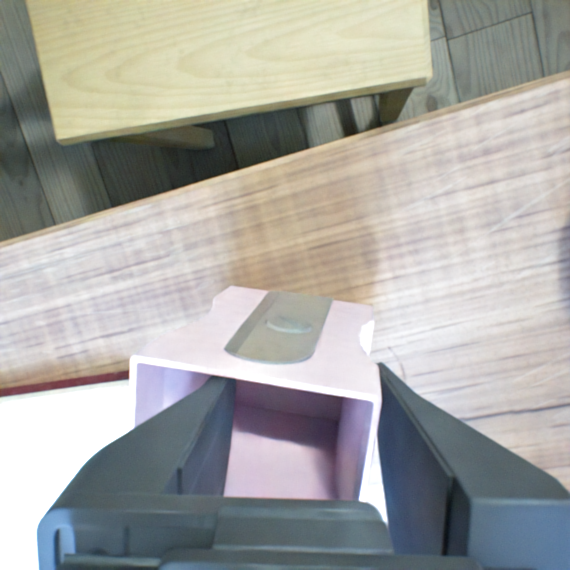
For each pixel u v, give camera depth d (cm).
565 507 9.2
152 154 99.6
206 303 24.8
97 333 26.2
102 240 25.0
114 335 26.1
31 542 28.4
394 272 23.0
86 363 26.7
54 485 27.2
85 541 8.7
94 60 51.7
